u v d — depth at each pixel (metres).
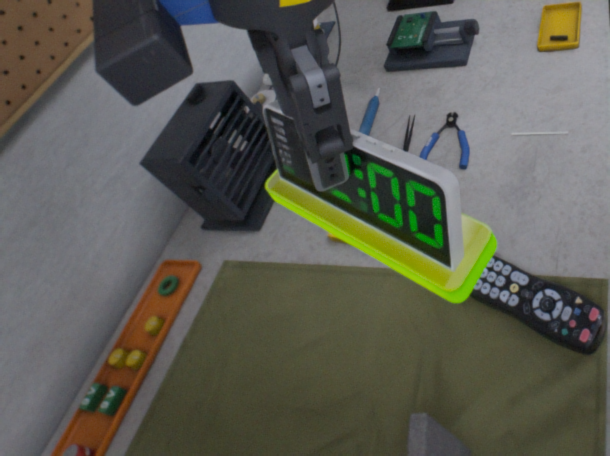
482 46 0.991
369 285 0.714
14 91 0.666
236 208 0.806
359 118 0.947
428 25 0.986
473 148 0.829
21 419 0.665
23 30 0.680
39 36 0.697
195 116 0.781
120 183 0.806
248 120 0.873
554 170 0.761
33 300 0.687
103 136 0.787
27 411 0.671
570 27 0.956
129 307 0.800
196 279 0.802
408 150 0.863
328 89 0.293
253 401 0.649
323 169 0.341
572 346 0.573
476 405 0.580
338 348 0.666
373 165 0.345
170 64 0.249
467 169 0.805
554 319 0.591
